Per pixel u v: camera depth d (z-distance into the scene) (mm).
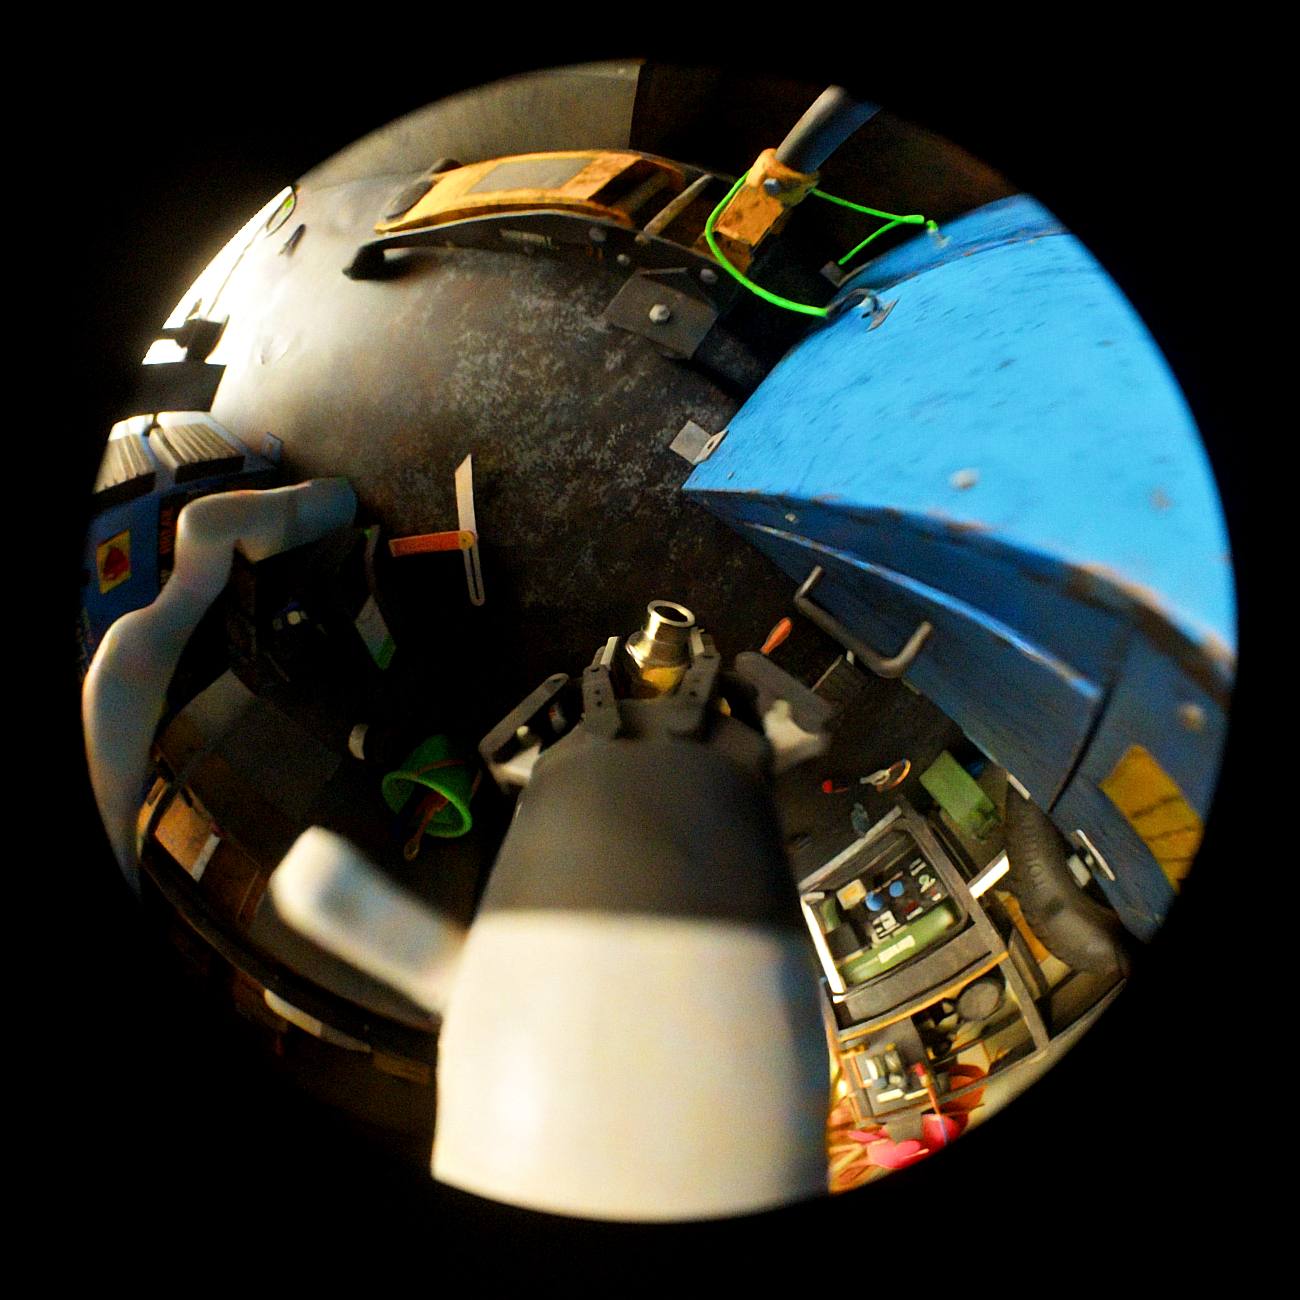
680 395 397
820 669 624
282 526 231
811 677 629
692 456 433
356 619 343
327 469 341
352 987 171
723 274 212
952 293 70
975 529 59
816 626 581
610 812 55
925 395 86
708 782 64
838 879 1094
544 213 145
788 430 201
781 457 189
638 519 469
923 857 760
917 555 102
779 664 605
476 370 337
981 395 59
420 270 218
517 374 353
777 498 179
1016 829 247
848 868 1051
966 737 881
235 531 147
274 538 222
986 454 57
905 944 599
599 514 459
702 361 375
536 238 195
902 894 739
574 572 490
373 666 383
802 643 592
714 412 412
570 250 221
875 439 110
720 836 53
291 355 201
